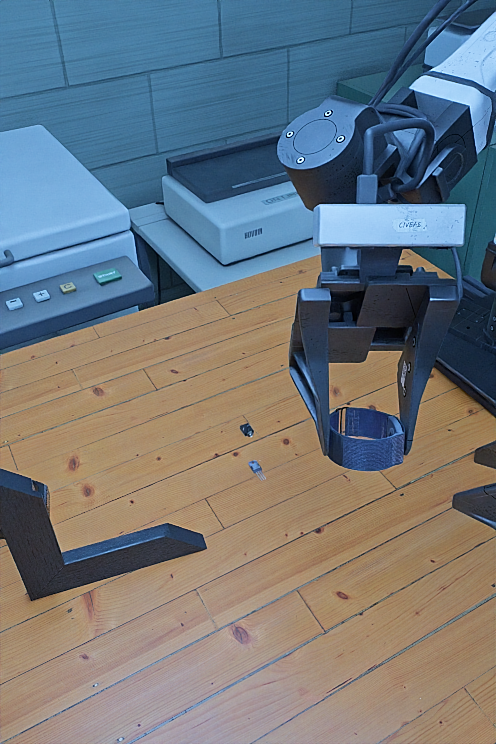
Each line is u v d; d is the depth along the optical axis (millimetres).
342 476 745
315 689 564
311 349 460
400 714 547
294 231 1553
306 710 551
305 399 507
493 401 782
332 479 742
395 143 500
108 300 1098
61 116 1574
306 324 449
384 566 655
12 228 1120
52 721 549
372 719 544
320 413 473
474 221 1635
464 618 610
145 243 1799
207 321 982
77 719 550
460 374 819
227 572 654
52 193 1222
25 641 604
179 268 1524
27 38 1447
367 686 565
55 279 1144
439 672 573
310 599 629
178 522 702
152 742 535
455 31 1717
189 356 919
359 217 401
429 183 505
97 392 865
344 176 460
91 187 1238
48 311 1069
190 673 577
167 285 1999
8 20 1411
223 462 766
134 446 789
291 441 789
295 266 1096
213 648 594
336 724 542
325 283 449
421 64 2018
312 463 761
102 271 1148
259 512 709
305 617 615
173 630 608
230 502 721
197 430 807
